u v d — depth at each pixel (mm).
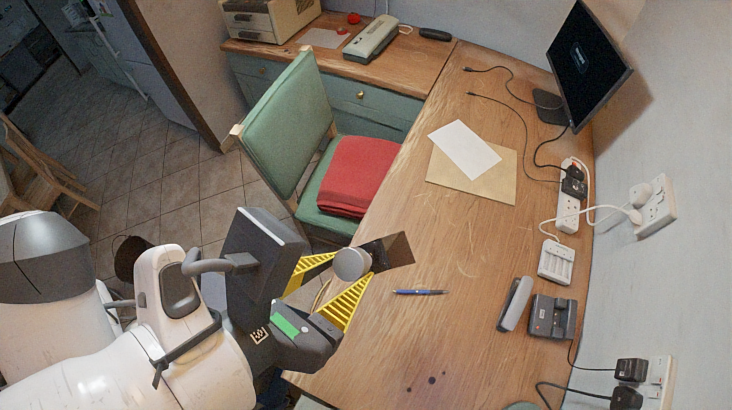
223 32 1306
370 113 1215
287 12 1048
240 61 1240
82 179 1671
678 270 361
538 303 609
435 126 900
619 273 551
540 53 1059
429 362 579
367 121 1283
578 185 724
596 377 463
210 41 1257
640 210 509
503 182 799
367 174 989
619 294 521
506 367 567
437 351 591
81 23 1444
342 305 256
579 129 743
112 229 1474
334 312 240
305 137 944
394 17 1235
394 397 542
